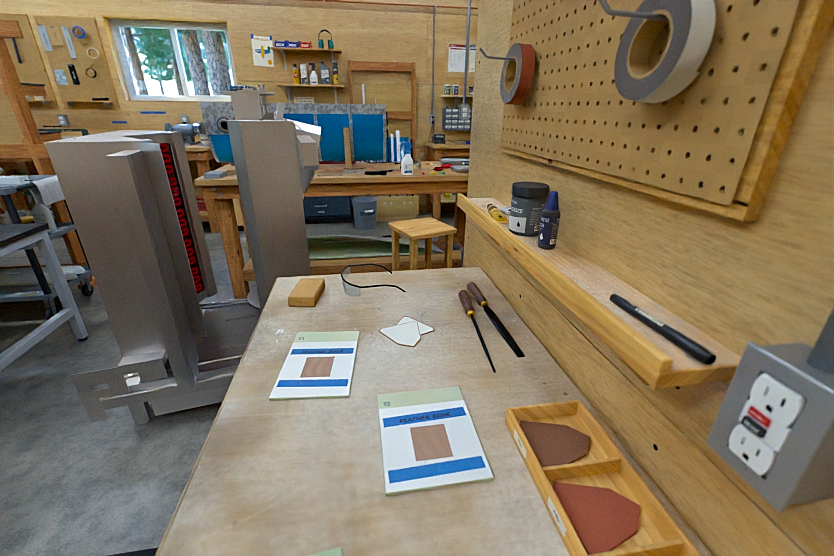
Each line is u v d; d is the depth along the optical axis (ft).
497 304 3.082
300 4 13.247
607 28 1.674
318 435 1.838
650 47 1.392
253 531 1.422
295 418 1.937
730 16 1.137
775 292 1.123
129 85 13.639
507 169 3.041
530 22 2.371
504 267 3.223
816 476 0.949
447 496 1.556
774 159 1.084
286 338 2.603
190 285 4.938
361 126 8.775
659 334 1.350
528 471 1.667
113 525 4.178
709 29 1.152
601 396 1.986
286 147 4.227
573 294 1.592
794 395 0.926
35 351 7.093
